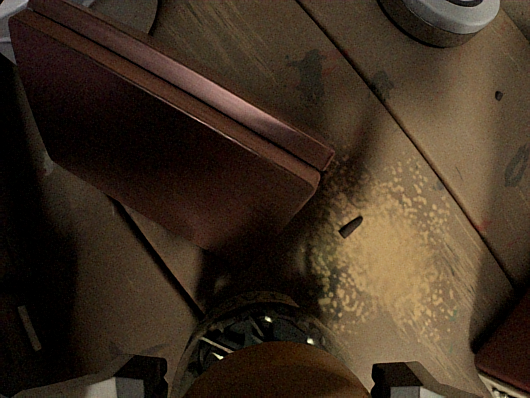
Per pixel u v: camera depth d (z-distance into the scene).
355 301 0.147
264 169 0.080
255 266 0.142
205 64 0.151
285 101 0.155
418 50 0.173
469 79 0.176
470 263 0.159
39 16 0.073
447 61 0.175
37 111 0.101
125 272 0.133
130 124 0.086
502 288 0.161
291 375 0.066
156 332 0.131
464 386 0.150
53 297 0.126
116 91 0.078
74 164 0.121
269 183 0.084
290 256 0.145
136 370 0.079
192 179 0.096
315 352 0.076
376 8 0.173
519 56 0.188
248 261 0.128
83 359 0.124
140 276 0.133
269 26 0.160
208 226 0.117
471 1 0.151
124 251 0.134
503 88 0.180
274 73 0.156
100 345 0.127
